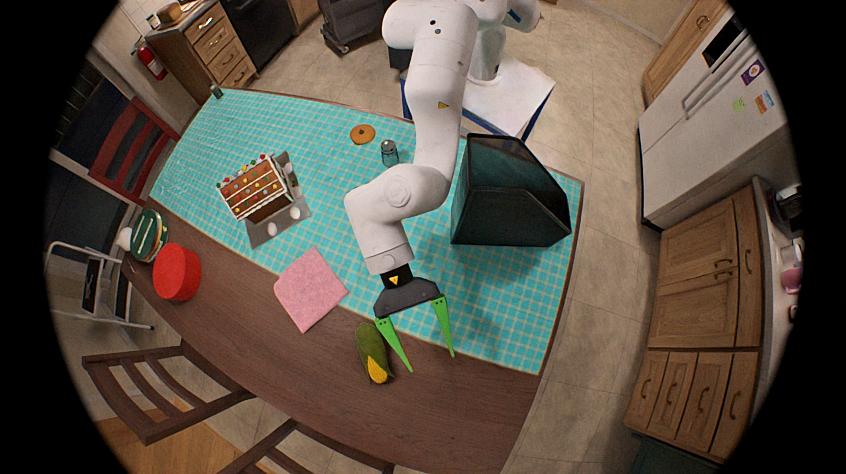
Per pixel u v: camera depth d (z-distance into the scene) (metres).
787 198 0.440
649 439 0.906
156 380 1.080
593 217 1.508
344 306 0.637
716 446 0.426
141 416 0.379
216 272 0.658
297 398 0.564
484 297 0.644
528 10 0.444
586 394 1.193
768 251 0.507
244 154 0.776
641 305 1.334
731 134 0.683
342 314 0.632
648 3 1.918
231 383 0.815
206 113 0.852
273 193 0.628
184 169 0.770
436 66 0.319
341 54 1.953
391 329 0.426
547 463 1.073
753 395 0.394
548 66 1.923
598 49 2.077
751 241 0.616
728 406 0.470
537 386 0.574
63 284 0.865
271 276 0.658
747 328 0.531
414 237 0.689
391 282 0.412
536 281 0.654
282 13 1.698
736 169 0.699
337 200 0.721
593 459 1.052
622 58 2.067
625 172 1.613
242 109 0.842
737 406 0.432
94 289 0.884
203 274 0.655
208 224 0.702
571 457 1.073
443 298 0.430
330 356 0.600
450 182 0.449
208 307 0.626
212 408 0.612
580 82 1.879
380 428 0.547
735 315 0.616
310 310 0.626
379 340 0.574
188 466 0.965
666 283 1.174
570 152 1.648
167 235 0.688
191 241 0.686
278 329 0.617
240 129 0.811
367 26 1.814
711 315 0.761
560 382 1.225
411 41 0.346
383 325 0.424
